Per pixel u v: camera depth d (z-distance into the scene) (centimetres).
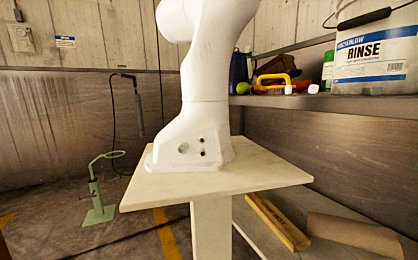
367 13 35.0
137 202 26.0
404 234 77.4
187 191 28.5
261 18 134.6
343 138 94.3
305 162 117.0
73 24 172.0
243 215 90.6
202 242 44.7
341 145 95.7
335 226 76.0
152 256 99.7
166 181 32.0
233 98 69.0
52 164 187.7
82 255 101.6
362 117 85.5
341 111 35.2
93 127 197.5
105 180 190.6
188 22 34.5
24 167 177.9
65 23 169.2
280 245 72.4
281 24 119.4
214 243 45.6
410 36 33.7
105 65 190.5
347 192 96.1
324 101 37.9
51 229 122.3
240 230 81.8
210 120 36.8
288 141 127.2
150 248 104.9
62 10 166.4
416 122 69.8
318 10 97.0
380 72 37.1
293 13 110.5
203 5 29.8
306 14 103.3
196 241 44.2
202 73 34.5
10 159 171.9
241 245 105.1
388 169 79.4
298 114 116.9
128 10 189.5
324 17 94.8
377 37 36.3
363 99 31.7
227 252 47.4
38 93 171.0
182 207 141.7
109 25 184.8
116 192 166.4
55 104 178.5
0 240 68.5
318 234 75.8
